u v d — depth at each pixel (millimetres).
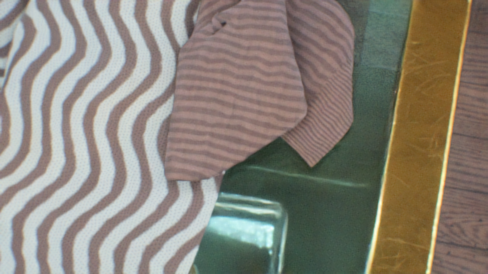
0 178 682
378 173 1191
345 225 1232
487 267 1849
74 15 703
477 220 1869
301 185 1245
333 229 1231
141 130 702
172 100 706
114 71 698
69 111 690
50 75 681
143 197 691
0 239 681
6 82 675
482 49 1945
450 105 705
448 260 1853
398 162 696
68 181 693
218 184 693
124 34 708
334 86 696
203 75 688
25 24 695
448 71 710
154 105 705
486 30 1954
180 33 713
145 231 687
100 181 694
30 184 689
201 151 685
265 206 1044
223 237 1043
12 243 681
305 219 1235
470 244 1859
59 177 693
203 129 687
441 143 699
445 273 1848
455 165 1894
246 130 689
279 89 689
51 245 684
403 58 714
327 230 1231
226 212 1049
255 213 1047
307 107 699
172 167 683
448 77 709
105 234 686
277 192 1243
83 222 688
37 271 678
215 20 697
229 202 1047
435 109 704
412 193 691
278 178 1247
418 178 693
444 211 1874
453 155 1898
